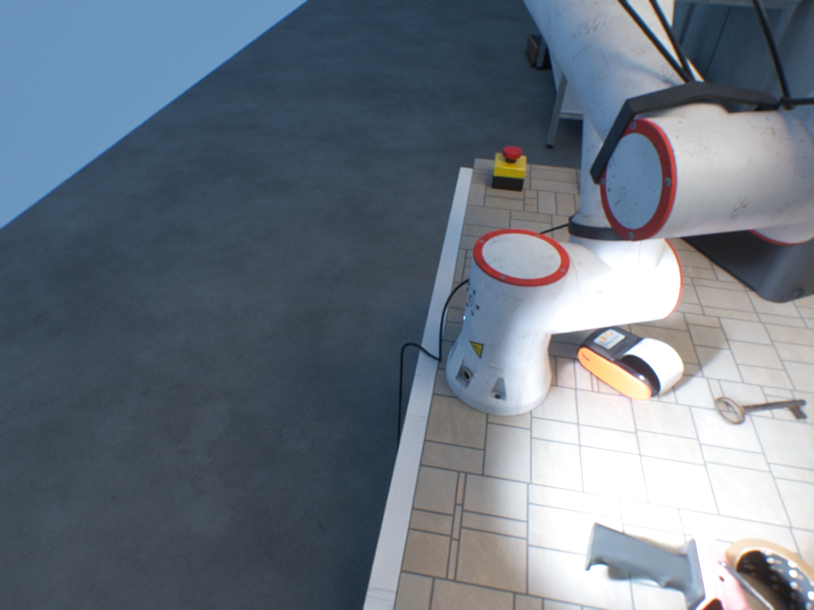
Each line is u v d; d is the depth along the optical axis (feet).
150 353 6.251
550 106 12.458
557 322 2.228
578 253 2.242
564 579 1.930
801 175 1.149
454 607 1.848
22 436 5.356
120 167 9.596
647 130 1.140
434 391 2.564
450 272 3.283
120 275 7.309
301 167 9.814
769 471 2.292
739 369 2.736
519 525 2.076
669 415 2.500
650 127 1.130
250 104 11.972
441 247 8.049
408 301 7.094
